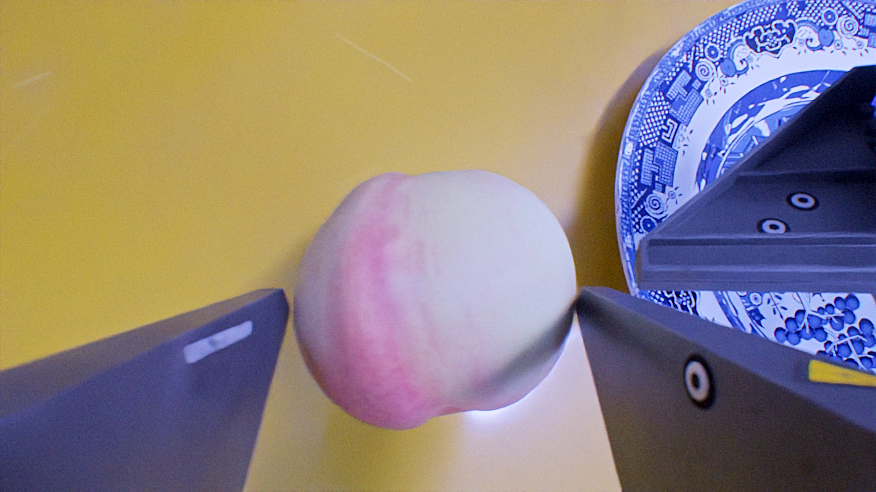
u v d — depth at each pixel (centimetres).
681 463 7.6
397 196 11.9
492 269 11.0
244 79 22.7
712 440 6.7
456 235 11.2
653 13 25.6
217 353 9.1
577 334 21.2
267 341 11.8
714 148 22.9
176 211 20.9
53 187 20.7
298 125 22.4
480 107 23.4
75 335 19.4
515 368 11.5
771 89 23.7
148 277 20.2
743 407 6.0
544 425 20.2
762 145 14.3
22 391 5.4
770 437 5.6
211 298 20.2
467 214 11.5
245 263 20.7
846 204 13.4
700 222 14.1
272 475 18.9
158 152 21.5
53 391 5.4
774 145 14.8
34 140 21.1
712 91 22.5
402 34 23.9
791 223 13.4
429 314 10.7
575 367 20.9
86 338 19.5
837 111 16.0
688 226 14.1
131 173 21.2
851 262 12.2
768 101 23.9
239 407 10.1
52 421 5.2
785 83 23.8
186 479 8.0
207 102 22.2
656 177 21.0
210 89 22.4
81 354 6.9
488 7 24.8
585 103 24.0
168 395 7.5
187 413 8.0
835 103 15.6
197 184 21.3
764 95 23.7
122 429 6.4
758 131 23.6
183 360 7.9
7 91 21.5
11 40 22.1
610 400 10.7
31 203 20.5
